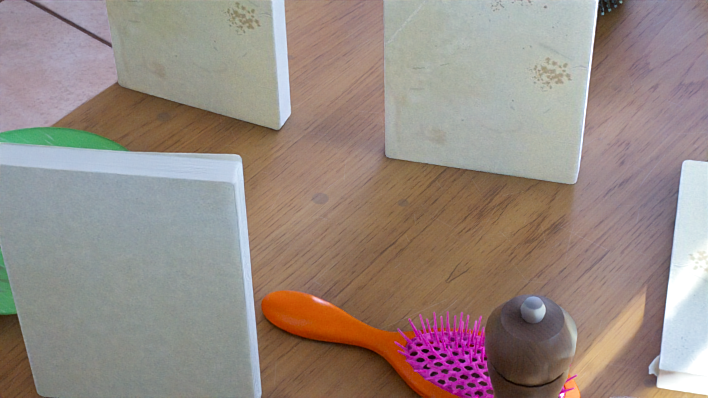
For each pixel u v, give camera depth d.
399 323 1.061
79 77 2.465
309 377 1.028
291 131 1.212
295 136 1.207
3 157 0.880
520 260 1.103
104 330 0.964
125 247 0.909
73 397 1.016
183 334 0.957
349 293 1.083
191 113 1.230
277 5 1.137
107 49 2.517
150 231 0.897
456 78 1.117
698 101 1.229
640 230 1.123
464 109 1.135
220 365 0.973
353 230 1.129
